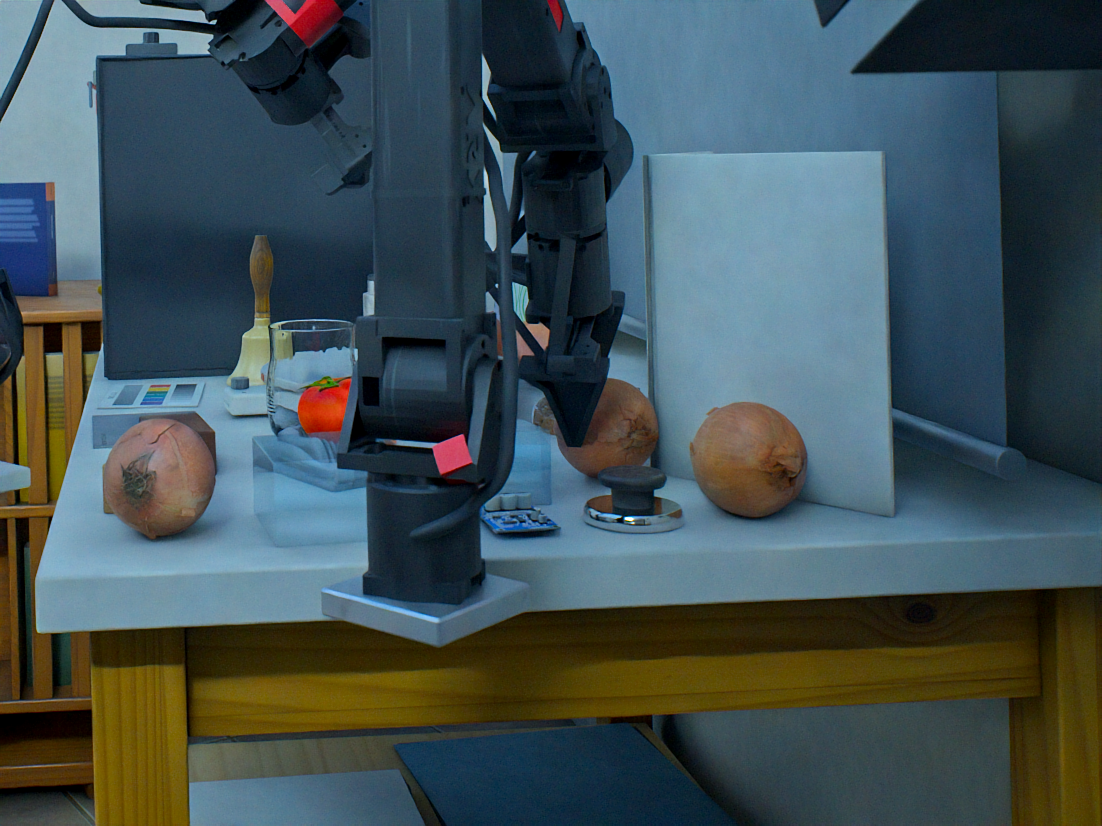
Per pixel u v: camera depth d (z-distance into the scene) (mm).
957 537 904
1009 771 1162
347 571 882
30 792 2177
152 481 926
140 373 1620
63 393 2118
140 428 952
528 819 1651
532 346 1024
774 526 940
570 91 957
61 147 2684
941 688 962
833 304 981
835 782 1468
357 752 1856
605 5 1680
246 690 938
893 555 900
